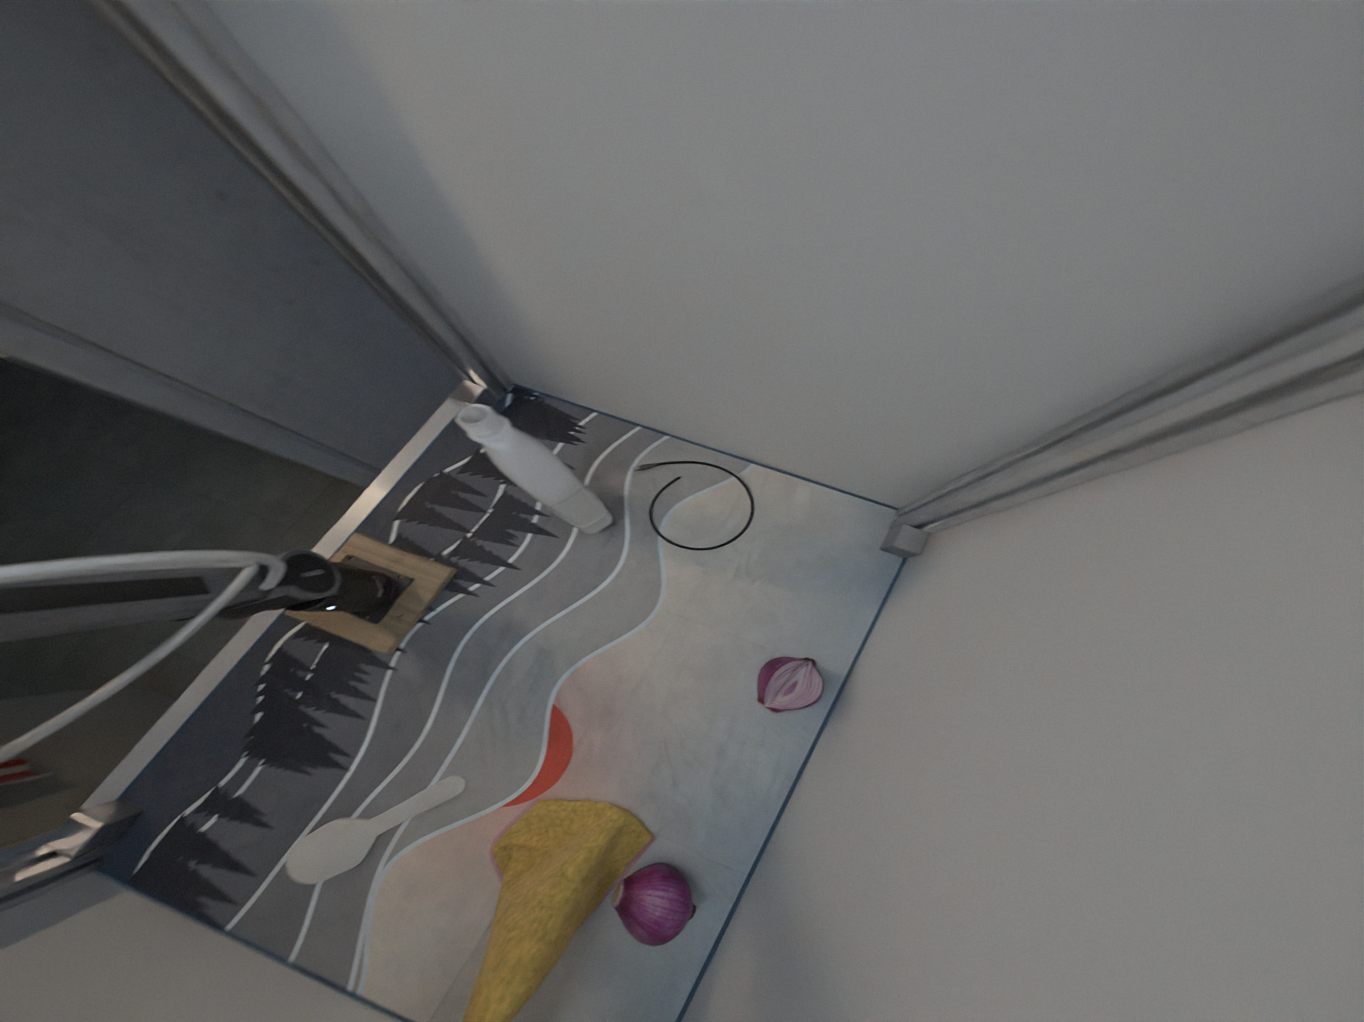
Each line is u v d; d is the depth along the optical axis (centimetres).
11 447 156.4
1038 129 16.0
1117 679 20.6
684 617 51.2
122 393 68.5
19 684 133.6
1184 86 13.8
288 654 49.8
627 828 43.8
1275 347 18.3
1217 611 18.3
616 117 20.9
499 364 55.5
